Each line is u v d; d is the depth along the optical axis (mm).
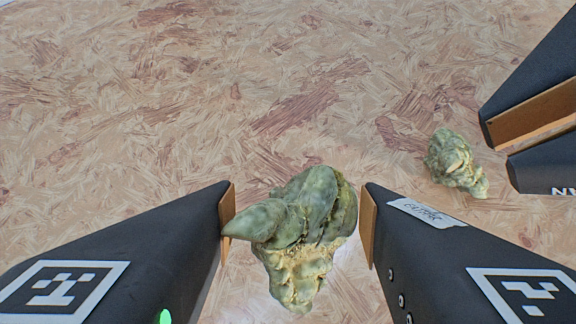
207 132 306
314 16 367
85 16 397
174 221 97
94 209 279
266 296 237
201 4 391
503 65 315
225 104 320
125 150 304
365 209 128
